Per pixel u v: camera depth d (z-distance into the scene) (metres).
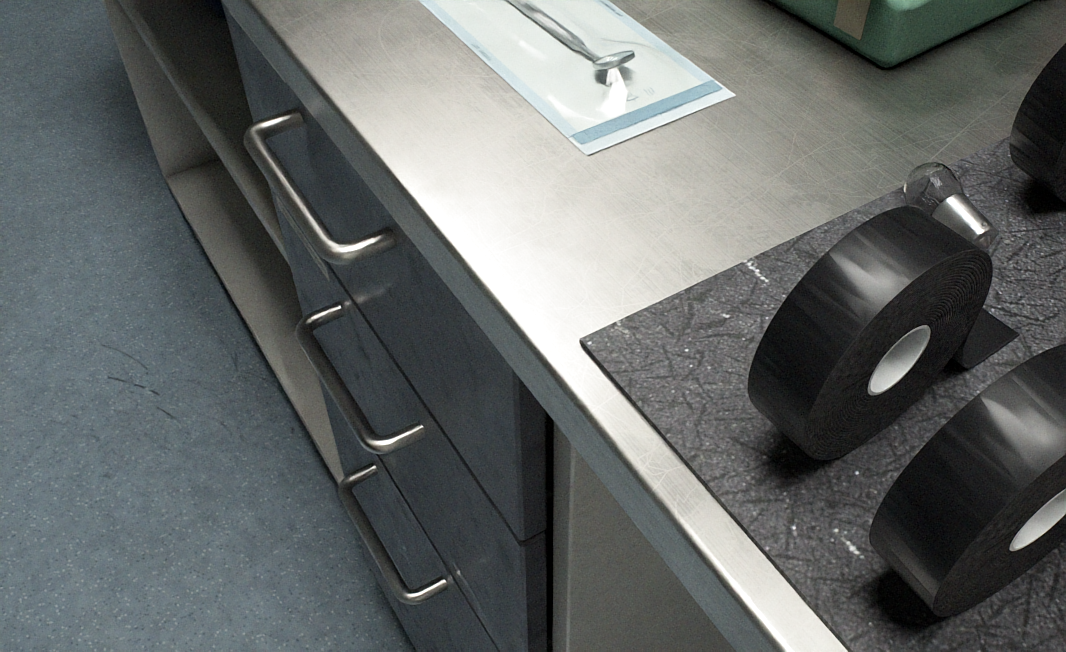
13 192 1.880
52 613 1.292
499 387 0.479
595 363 0.382
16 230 1.805
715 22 0.551
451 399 0.565
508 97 0.503
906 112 0.491
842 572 0.317
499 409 0.493
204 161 1.741
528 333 0.393
